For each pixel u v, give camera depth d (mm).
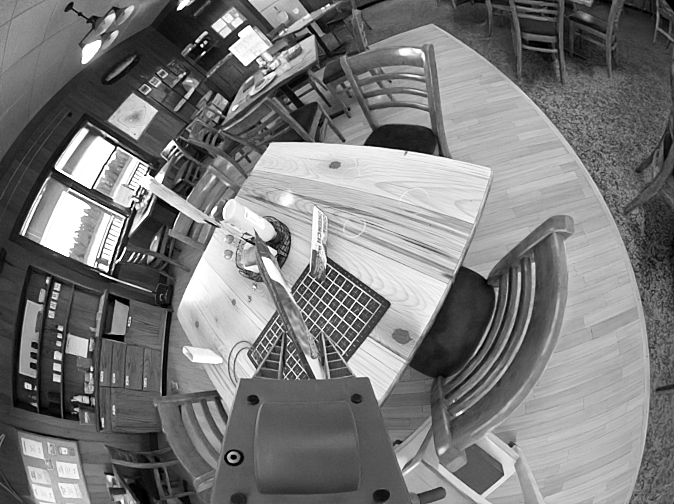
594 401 481
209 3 2584
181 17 2689
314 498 55
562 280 242
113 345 1695
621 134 616
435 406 399
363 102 969
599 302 627
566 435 502
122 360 1731
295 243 667
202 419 1655
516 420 687
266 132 1299
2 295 778
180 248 2957
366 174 621
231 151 2087
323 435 68
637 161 535
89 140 1919
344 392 110
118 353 1717
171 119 3304
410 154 568
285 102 2147
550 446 527
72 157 1700
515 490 509
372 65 802
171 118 3304
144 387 1839
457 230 444
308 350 176
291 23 5131
